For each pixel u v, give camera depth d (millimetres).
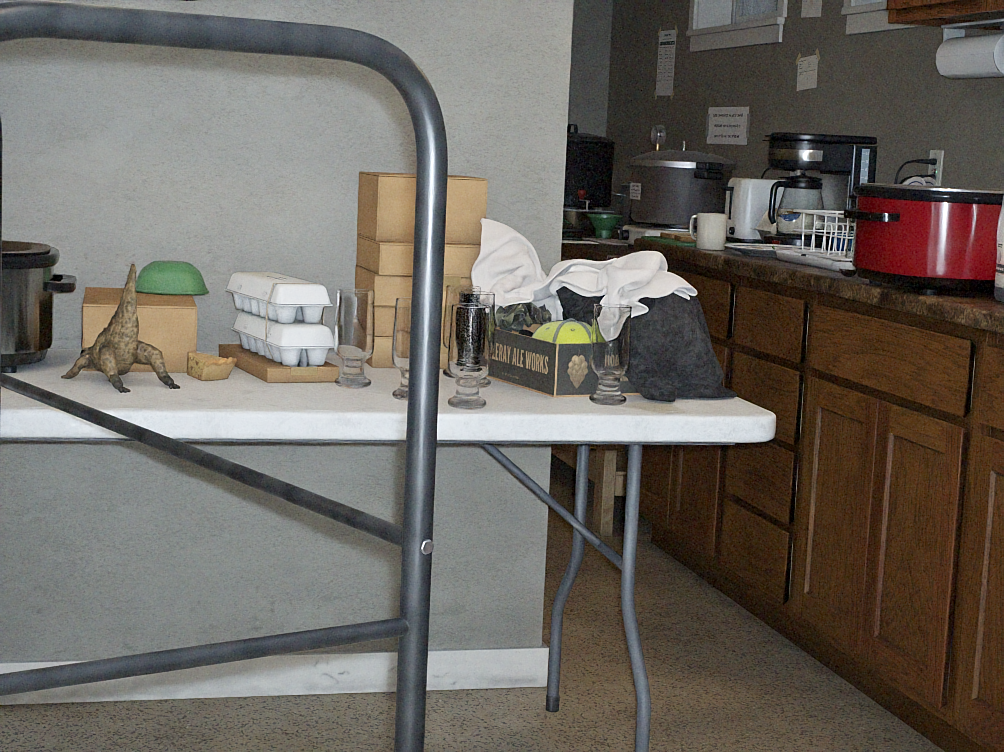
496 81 3617
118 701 3593
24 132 3403
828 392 3857
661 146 6845
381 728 3502
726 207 5123
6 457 3481
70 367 3149
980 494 3217
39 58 3391
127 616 3585
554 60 3640
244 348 3310
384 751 3372
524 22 3614
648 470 5053
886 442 3584
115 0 3410
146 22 1427
